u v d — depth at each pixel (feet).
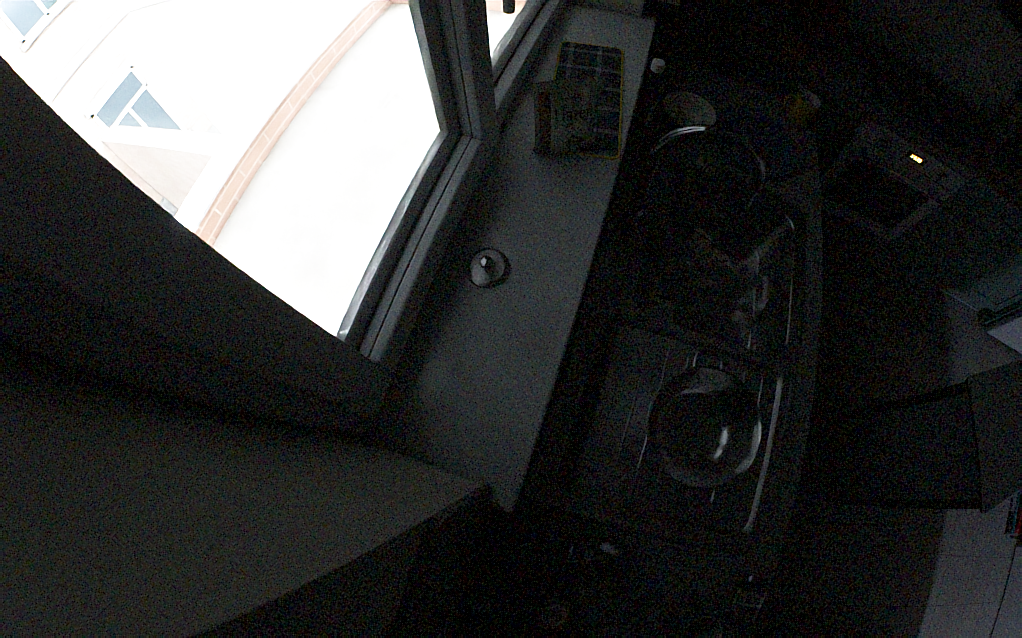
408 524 0.677
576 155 2.397
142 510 0.263
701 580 2.253
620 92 2.564
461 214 2.110
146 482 0.319
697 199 3.372
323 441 1.235
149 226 0.521
